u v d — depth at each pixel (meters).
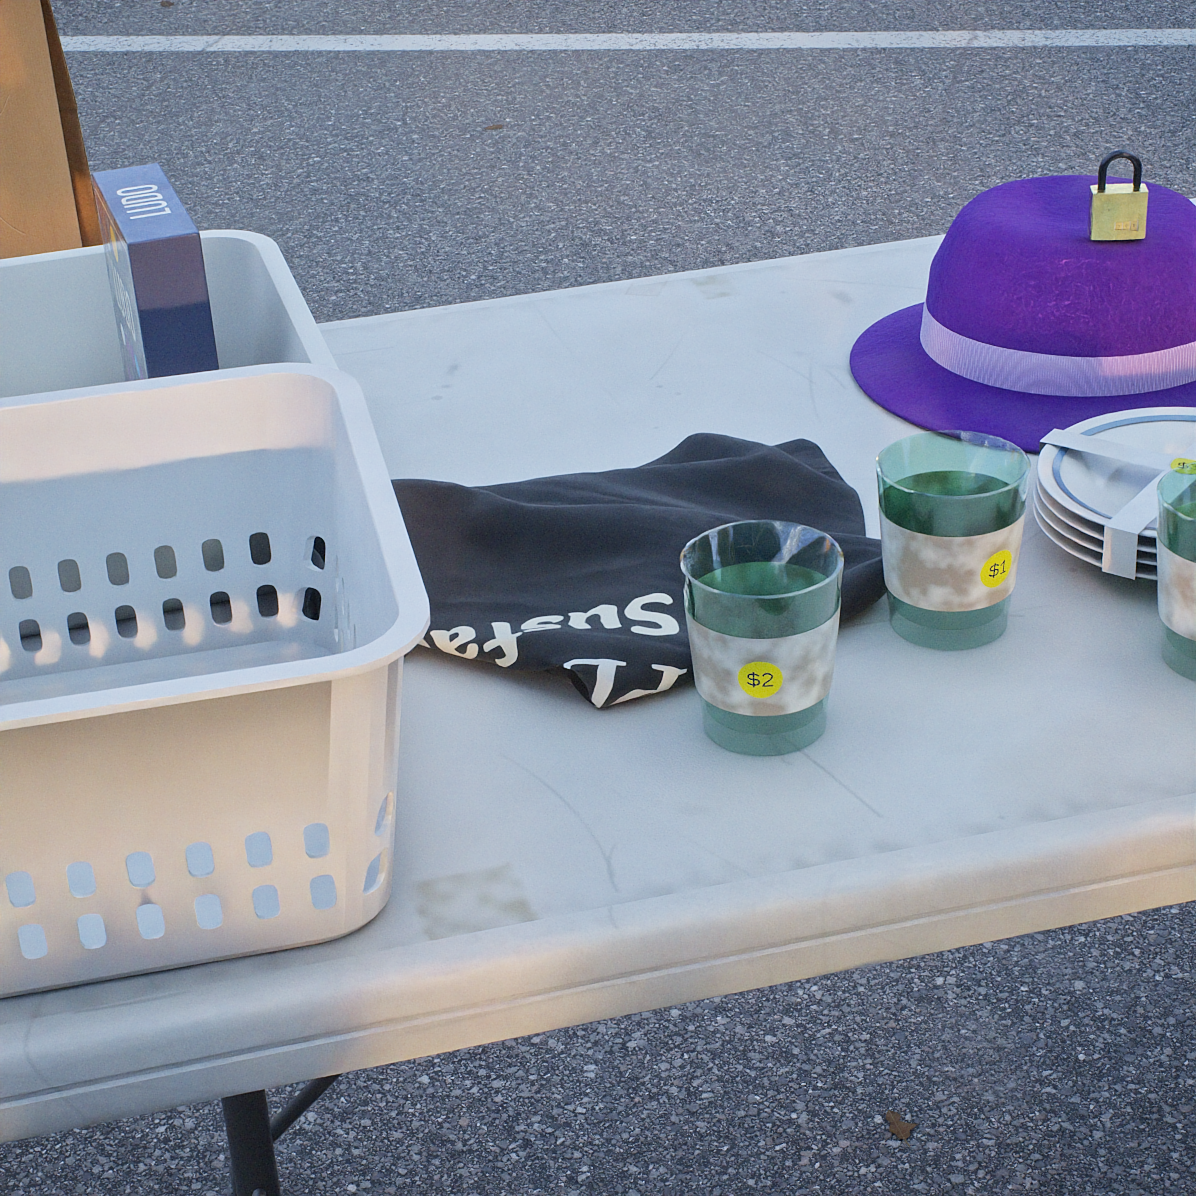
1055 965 2.166
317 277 3.779
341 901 1.029
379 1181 1.964
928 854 1.079
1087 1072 2.037
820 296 1.671
